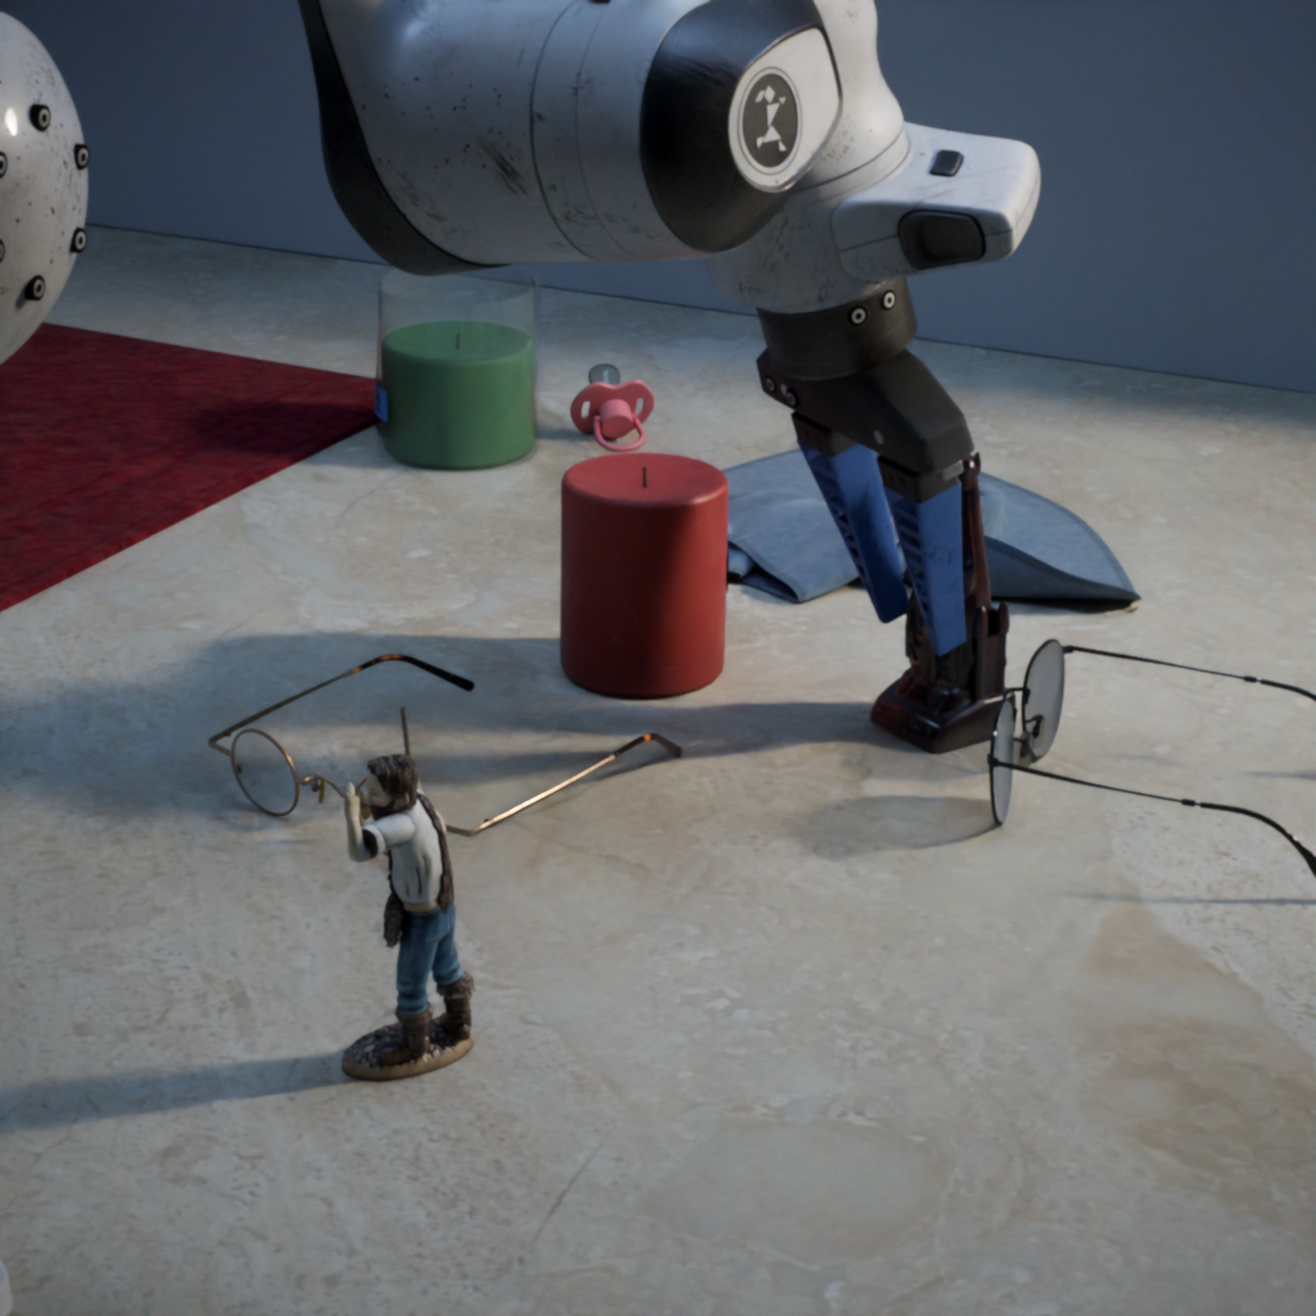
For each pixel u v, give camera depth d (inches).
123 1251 38.07
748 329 75.69
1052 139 72.14
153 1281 37.48
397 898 41.09
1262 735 53.28
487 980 44.69
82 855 48.25
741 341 74.73
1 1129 40.67
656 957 45.43
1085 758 52.27
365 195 45.79
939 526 50.09
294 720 53.24
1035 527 62.59
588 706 54.00
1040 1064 42.69
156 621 57.37
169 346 73.05
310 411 68.61
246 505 63.34
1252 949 45.94
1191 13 69.84
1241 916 46.93
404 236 46.06
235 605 58.18
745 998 44.32
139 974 44.69
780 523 60.59
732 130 43.40
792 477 65.32
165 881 47.47
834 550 59.43
